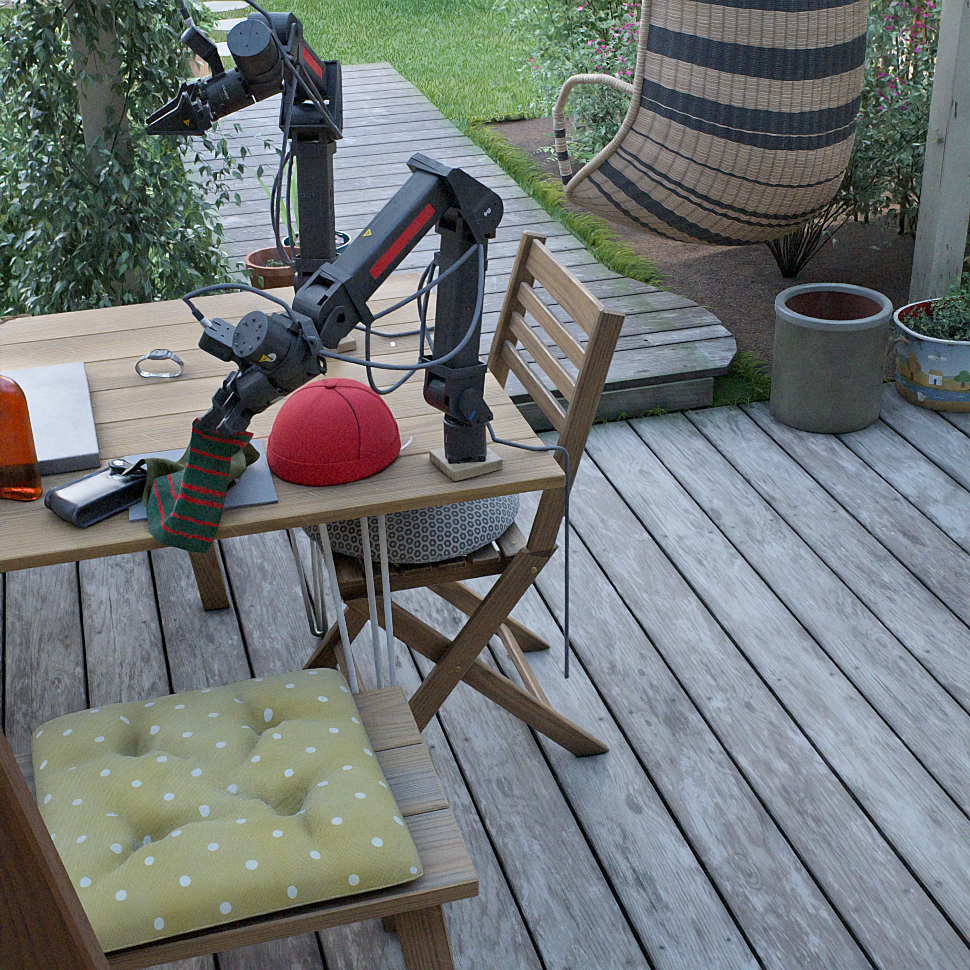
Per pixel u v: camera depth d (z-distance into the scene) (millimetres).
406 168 5835
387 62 7532
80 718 2044
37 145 3546
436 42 8496
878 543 3425
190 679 3011
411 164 1959
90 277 3636
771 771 2715
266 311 2741
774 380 3991
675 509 3589
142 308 2769
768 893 2440
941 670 2979
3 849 945
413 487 2118
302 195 2438
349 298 1893
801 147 3904
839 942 2342
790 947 2335
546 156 6348
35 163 3446
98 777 1926
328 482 2121
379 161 5934
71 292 3579
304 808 1882
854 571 3319
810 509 3573
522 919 2431
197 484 1999
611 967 2307
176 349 2589
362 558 2487
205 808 1864
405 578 2511
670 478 3731
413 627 2532
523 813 2629
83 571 3395
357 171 5814
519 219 5237
